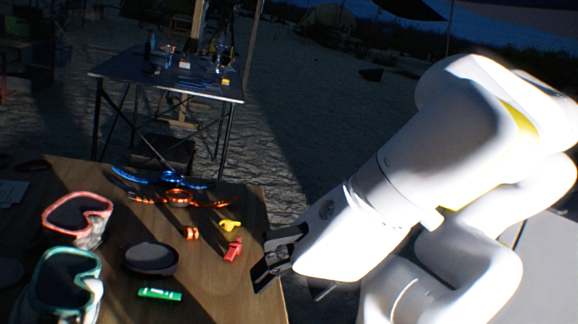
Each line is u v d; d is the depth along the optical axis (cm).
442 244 71.8
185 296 76.8
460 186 42.0
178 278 81.1
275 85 763.6
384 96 912.6
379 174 42.8
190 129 428.2
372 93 917.3
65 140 337.3
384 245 48.1
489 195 75.4
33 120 362.9
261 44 1440.9
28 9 740.6
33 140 324.6
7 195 94.9
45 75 460.7
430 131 39.6
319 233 45.4
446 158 39.2
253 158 388.2
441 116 39.0
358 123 614.2
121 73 223.9
